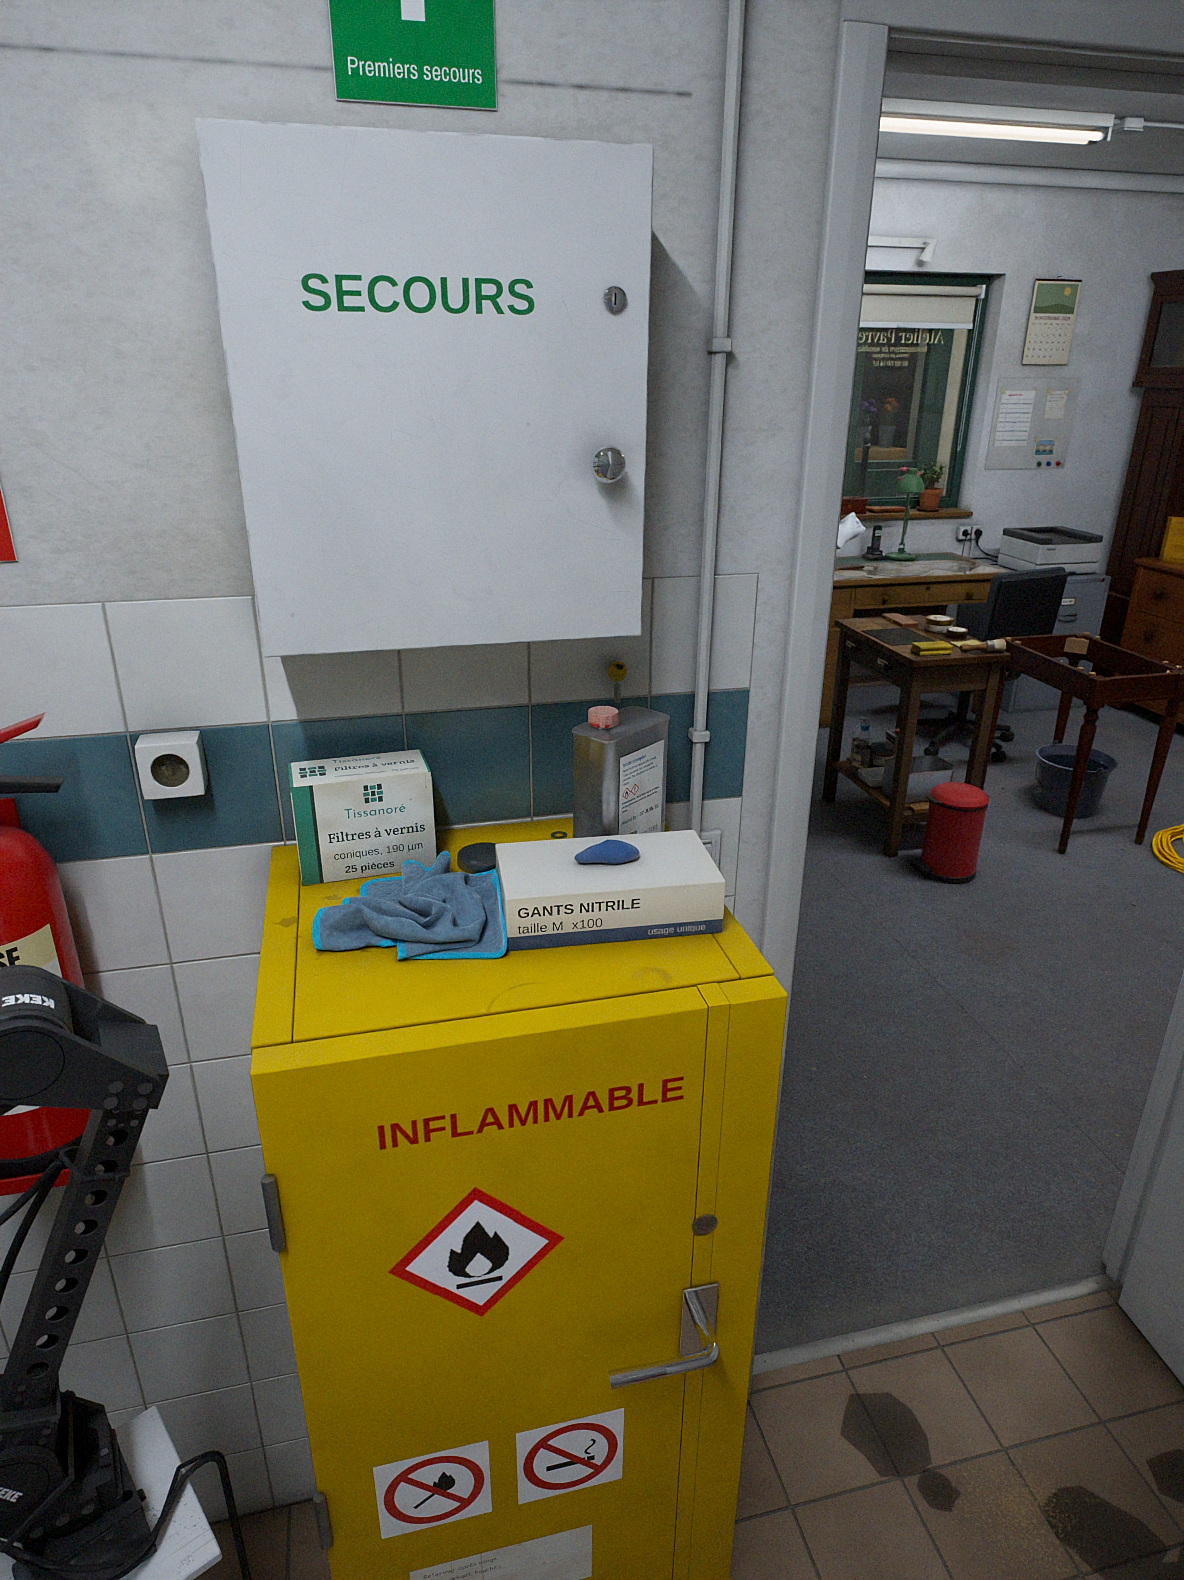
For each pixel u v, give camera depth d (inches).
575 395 36.55
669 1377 42.95
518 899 37.71
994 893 138.98
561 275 34.89
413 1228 36.20
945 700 217.48
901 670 140.62
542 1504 44.22
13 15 33.26
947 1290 79.66
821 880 142.07
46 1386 31.39
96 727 42.72
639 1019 35.00
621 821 43.73
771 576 47.63
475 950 38.40
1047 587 172.53
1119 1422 69.86
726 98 38.82
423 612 38.28
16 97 34.09
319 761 43.87
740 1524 63.57
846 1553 62.07
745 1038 36.53
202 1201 53.57
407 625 38.33
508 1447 42.17
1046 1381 72.62
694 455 44.49
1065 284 201.05
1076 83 44.53
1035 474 216.54
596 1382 41.92
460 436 36.14
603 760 42.21
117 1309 54.98
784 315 43.08
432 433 35.87
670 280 41.42
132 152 35.45
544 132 38.27
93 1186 29.83
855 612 214.74
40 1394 31.38
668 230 40.66
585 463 37.59
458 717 46.49
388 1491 41.37
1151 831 157.68
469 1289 38.03
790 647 48.79
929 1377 72.84
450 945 38.30
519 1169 36.34
